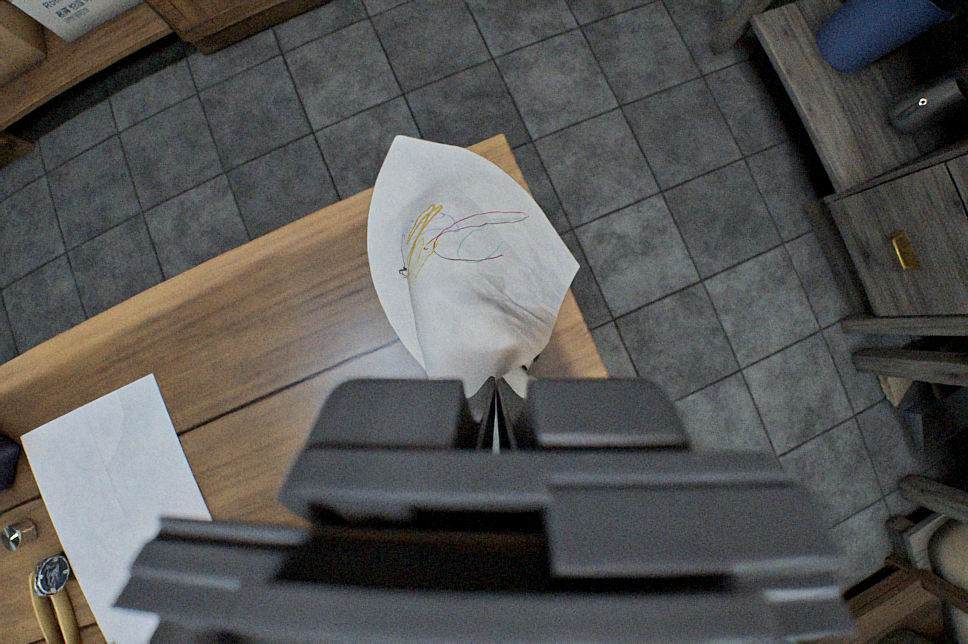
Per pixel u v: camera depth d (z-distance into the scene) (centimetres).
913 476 99.2
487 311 17.0
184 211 101.4
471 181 24.9
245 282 27.0
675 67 105.0
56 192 101.1
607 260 102.4
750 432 101.0
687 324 101.9
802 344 102.2
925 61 90.7
